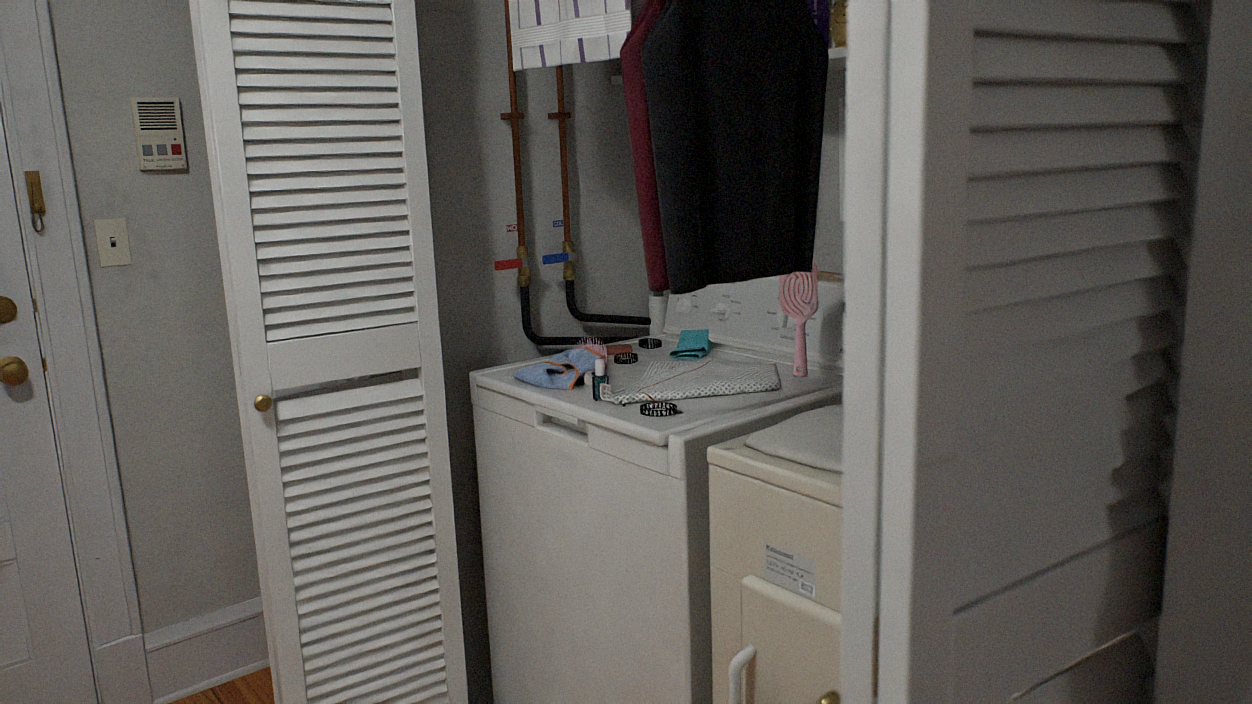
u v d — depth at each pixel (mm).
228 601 2541
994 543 679
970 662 674
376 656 1930
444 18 2007
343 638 1885
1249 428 708
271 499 1756
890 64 579
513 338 2227
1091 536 753
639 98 1375
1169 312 786
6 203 2104
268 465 1744
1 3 2036
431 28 1991
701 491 1572
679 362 2041
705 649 1631
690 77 1370
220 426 2467
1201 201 710
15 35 2059
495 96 2110
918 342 591
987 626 679
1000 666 696
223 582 2526
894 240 594
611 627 1770
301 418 1780
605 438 1688
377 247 1801
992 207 622
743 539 1451
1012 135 636
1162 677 787
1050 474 711
